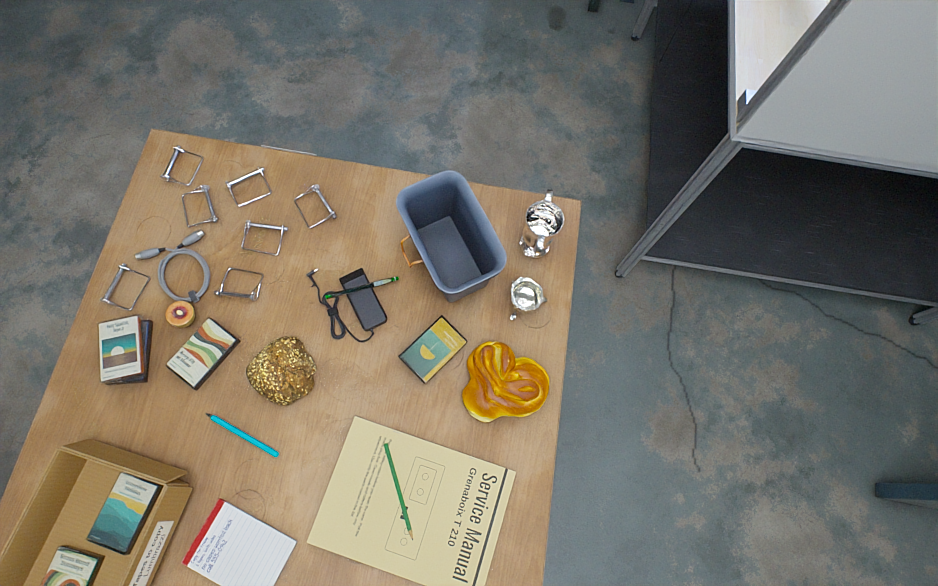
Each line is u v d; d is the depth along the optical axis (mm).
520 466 985
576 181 2088
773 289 1988
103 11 2227
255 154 1158
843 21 846
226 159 1150
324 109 2133
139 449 961
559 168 2102
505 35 2292
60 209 1946
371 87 2176
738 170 1874
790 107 1033
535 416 1014
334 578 913
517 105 2184
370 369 1026
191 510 935
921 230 1836
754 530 1723
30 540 870
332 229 1112
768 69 1190
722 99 1965
